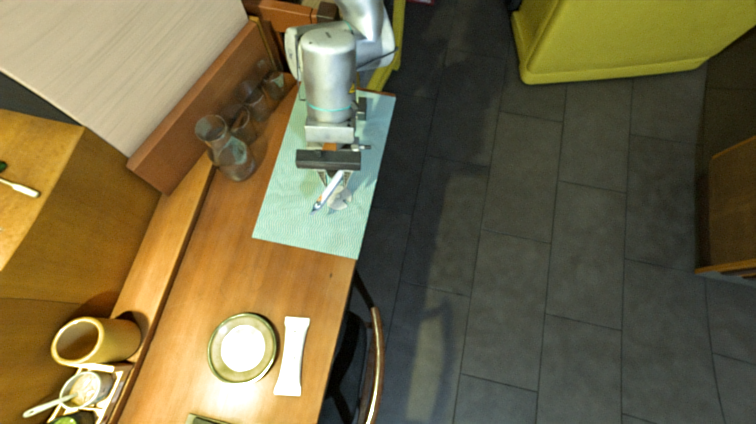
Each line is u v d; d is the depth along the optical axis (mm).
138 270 1006
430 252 1803
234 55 1016
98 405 906
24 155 771
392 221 1846
